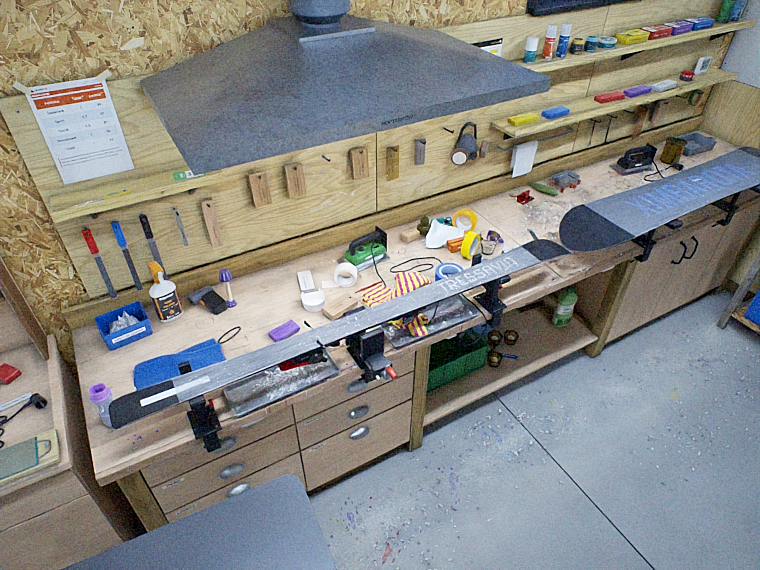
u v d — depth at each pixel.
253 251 2.176
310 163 2.048
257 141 1.256
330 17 1.547
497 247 2.324
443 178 2.450
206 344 1.855
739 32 2.934
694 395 2.822
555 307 3.106
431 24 1.988
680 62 2.834
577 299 3.068
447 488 2.414
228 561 1.154
